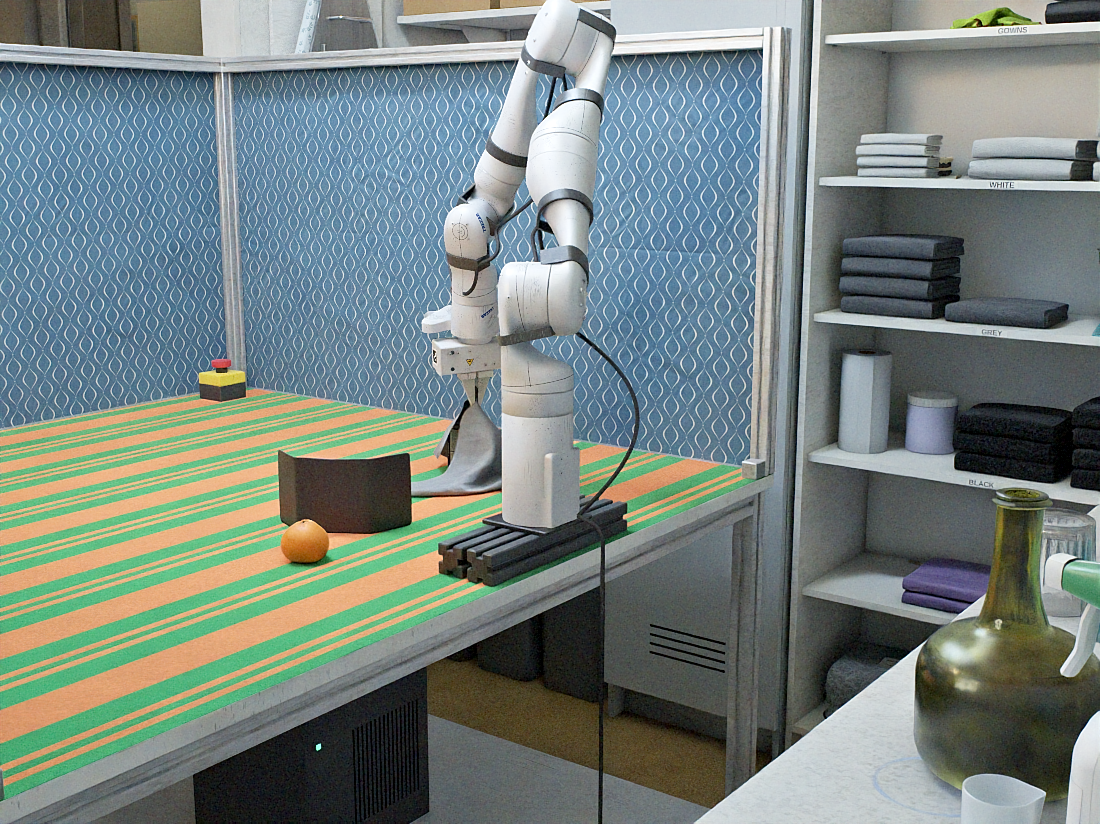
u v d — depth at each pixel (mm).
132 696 1281
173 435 2417
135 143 2619
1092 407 2514
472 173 2418
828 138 2726
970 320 2610
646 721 3204
